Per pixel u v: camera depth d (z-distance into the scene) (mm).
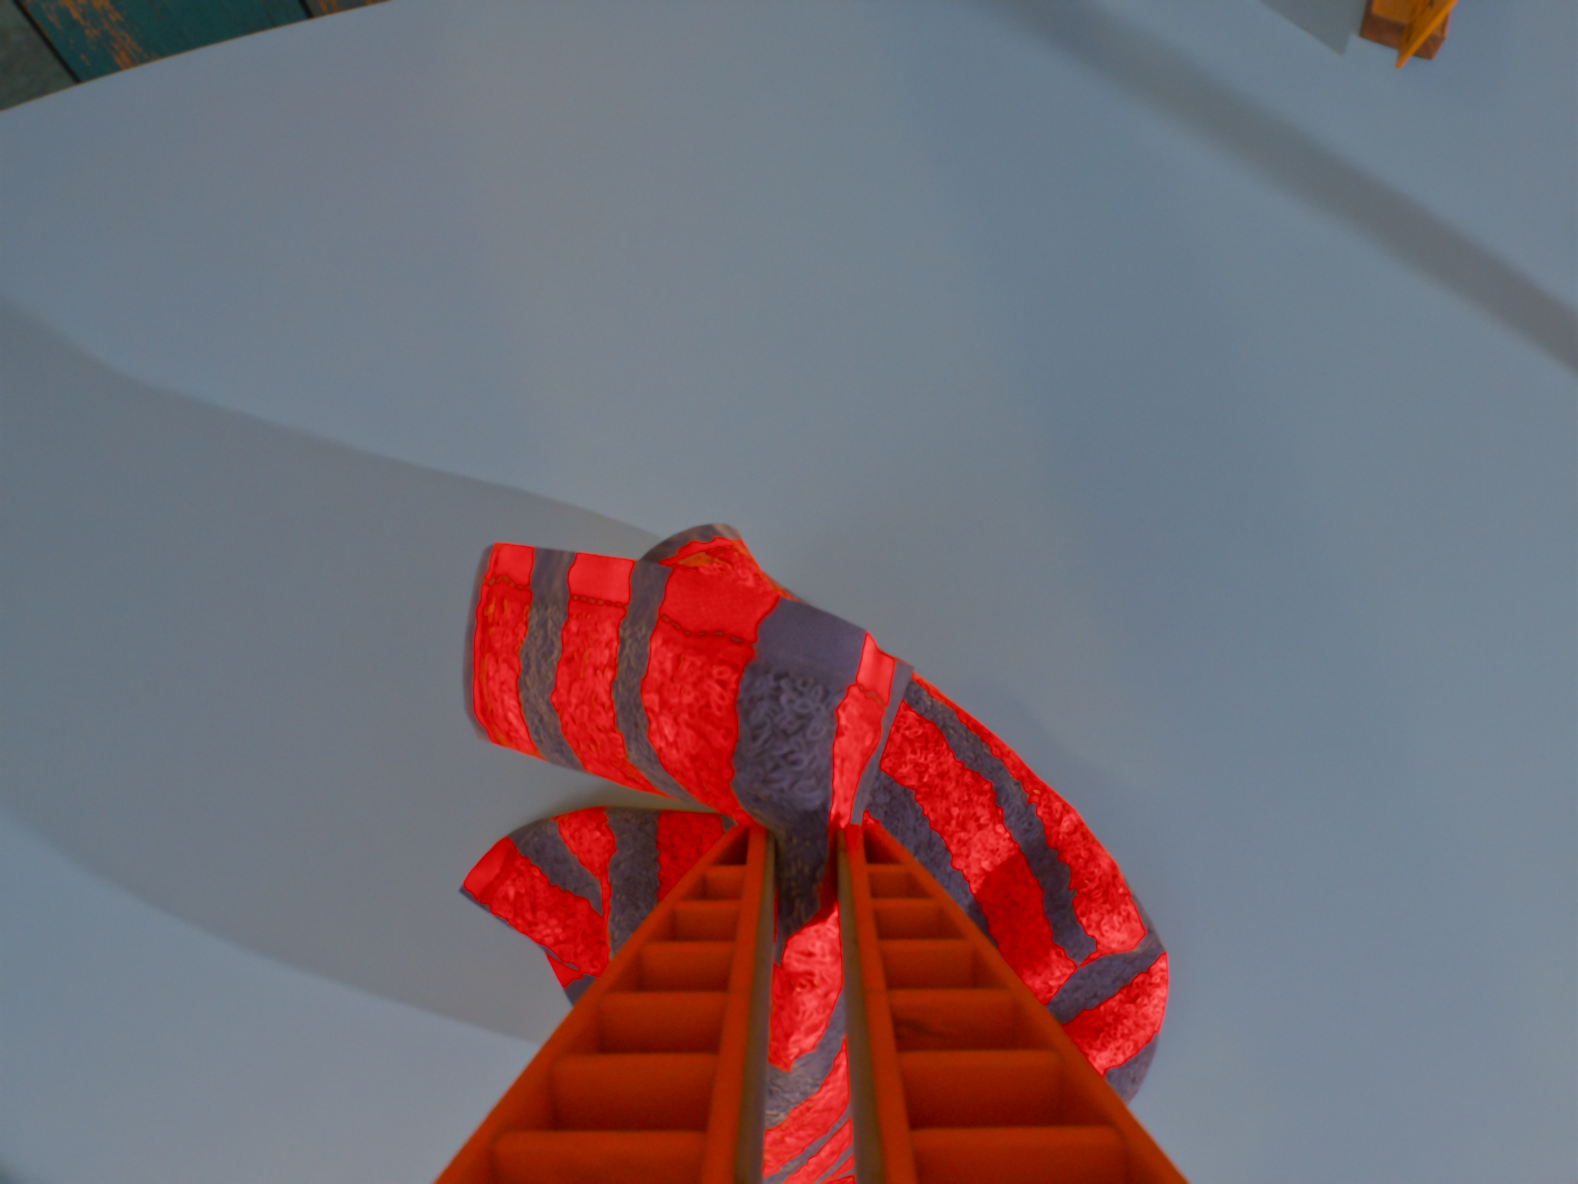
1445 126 459
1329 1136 366
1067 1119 103
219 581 424
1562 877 384
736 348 442
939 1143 91
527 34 481
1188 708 403
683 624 172
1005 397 434
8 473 438
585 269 453
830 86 471
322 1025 384
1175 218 451
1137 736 401
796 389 437
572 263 453
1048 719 403
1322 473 423
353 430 438
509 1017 383
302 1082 379
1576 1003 374
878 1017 112
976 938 130
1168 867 389
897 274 448
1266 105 463
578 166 464
